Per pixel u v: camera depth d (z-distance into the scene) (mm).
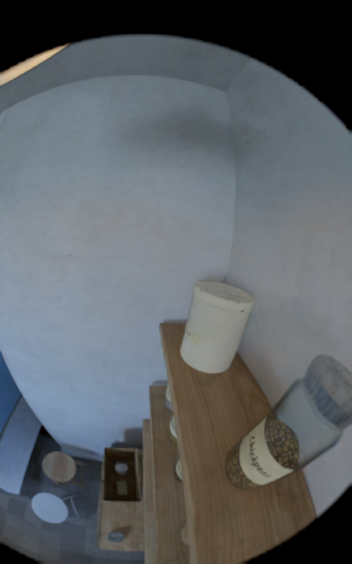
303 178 111
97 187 350
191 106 209
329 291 118
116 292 470
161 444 362
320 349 128
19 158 268
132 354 559
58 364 586
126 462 726
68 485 793
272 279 254
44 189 337
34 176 312
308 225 140
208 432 177
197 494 91
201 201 366
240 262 373
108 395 656
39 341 542
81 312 494
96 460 1145
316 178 83
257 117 117
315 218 121
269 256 258
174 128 264
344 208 55
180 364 318
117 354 559
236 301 237
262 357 267
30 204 351
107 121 249
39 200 350
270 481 54
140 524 298
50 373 610
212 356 280
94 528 377
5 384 786
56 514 318
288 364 191
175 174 336
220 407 218
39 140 250
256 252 302
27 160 280
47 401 709
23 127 199
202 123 244
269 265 261
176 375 289
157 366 583
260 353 276
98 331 522
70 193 351
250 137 189
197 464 132
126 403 680
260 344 280
